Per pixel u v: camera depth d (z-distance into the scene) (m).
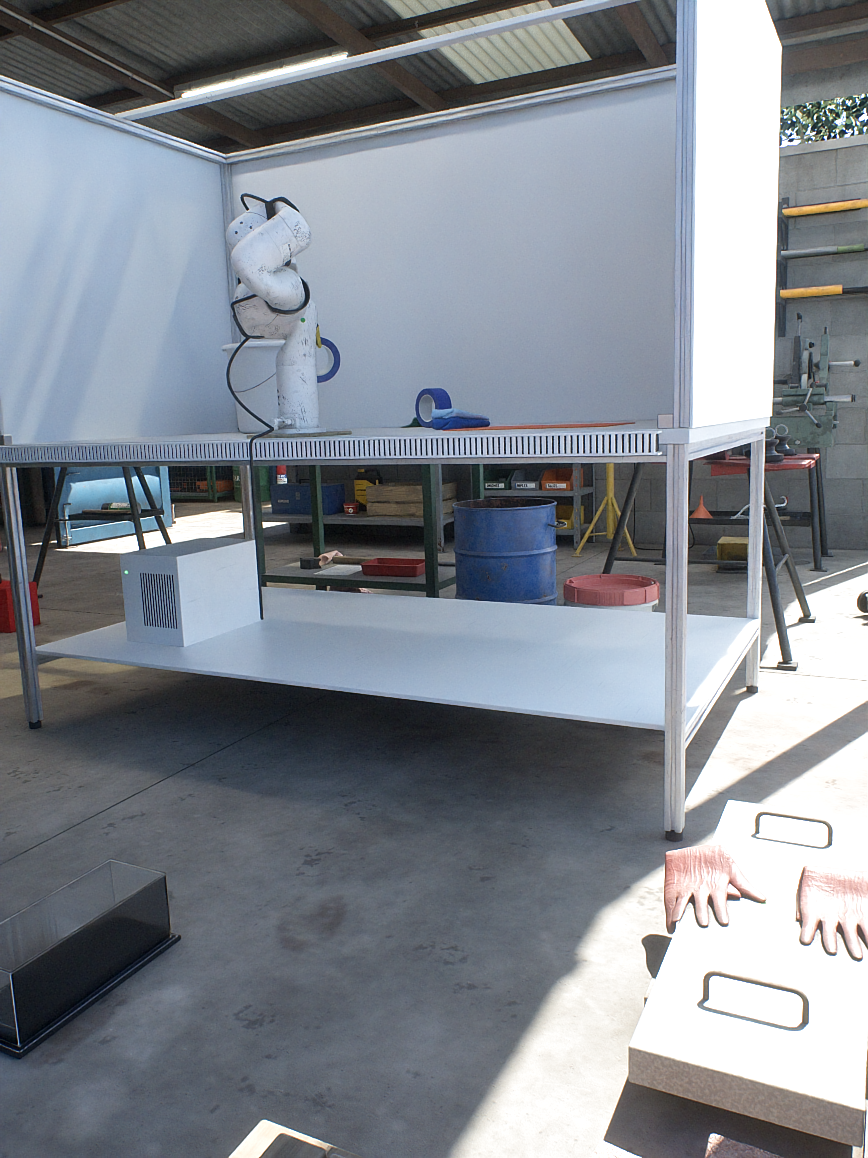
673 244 2.719
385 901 1.670
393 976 1.446
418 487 5.957
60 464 2.465
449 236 3.031
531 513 3.320
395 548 6.058
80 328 2.828
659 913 1.597
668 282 2.743
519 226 2.920
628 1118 1.140
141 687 3.080
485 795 2.114
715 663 2.289
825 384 4.917
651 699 2.027
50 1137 1.144
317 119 6.354
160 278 3.118
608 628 2.690
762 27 2.205
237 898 1.699
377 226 3.143
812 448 4.730
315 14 4.624
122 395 2.991
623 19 4.663
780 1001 1.195
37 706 2.700
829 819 1.707
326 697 2.896
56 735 2.632
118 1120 1.168
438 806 2.064
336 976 1.451
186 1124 1.157
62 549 6.606
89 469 6.904
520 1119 1.145
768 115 2.353
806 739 2.390
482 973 1.445
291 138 6.655
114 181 2.921
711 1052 1.106
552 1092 1.188
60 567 5.766
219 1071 1.249
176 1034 1.328
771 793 2.069
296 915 1.633
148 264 3.066
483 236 2.979
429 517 3.605
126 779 2.287
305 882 1.748
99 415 2.909
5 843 1.959
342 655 2.495
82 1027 1.351
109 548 6.568
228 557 2.806
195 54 5.392
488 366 3.044
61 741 2.580
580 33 5.166
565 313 2.899
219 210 3.366
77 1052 1.297
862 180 5.018
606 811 2.008
